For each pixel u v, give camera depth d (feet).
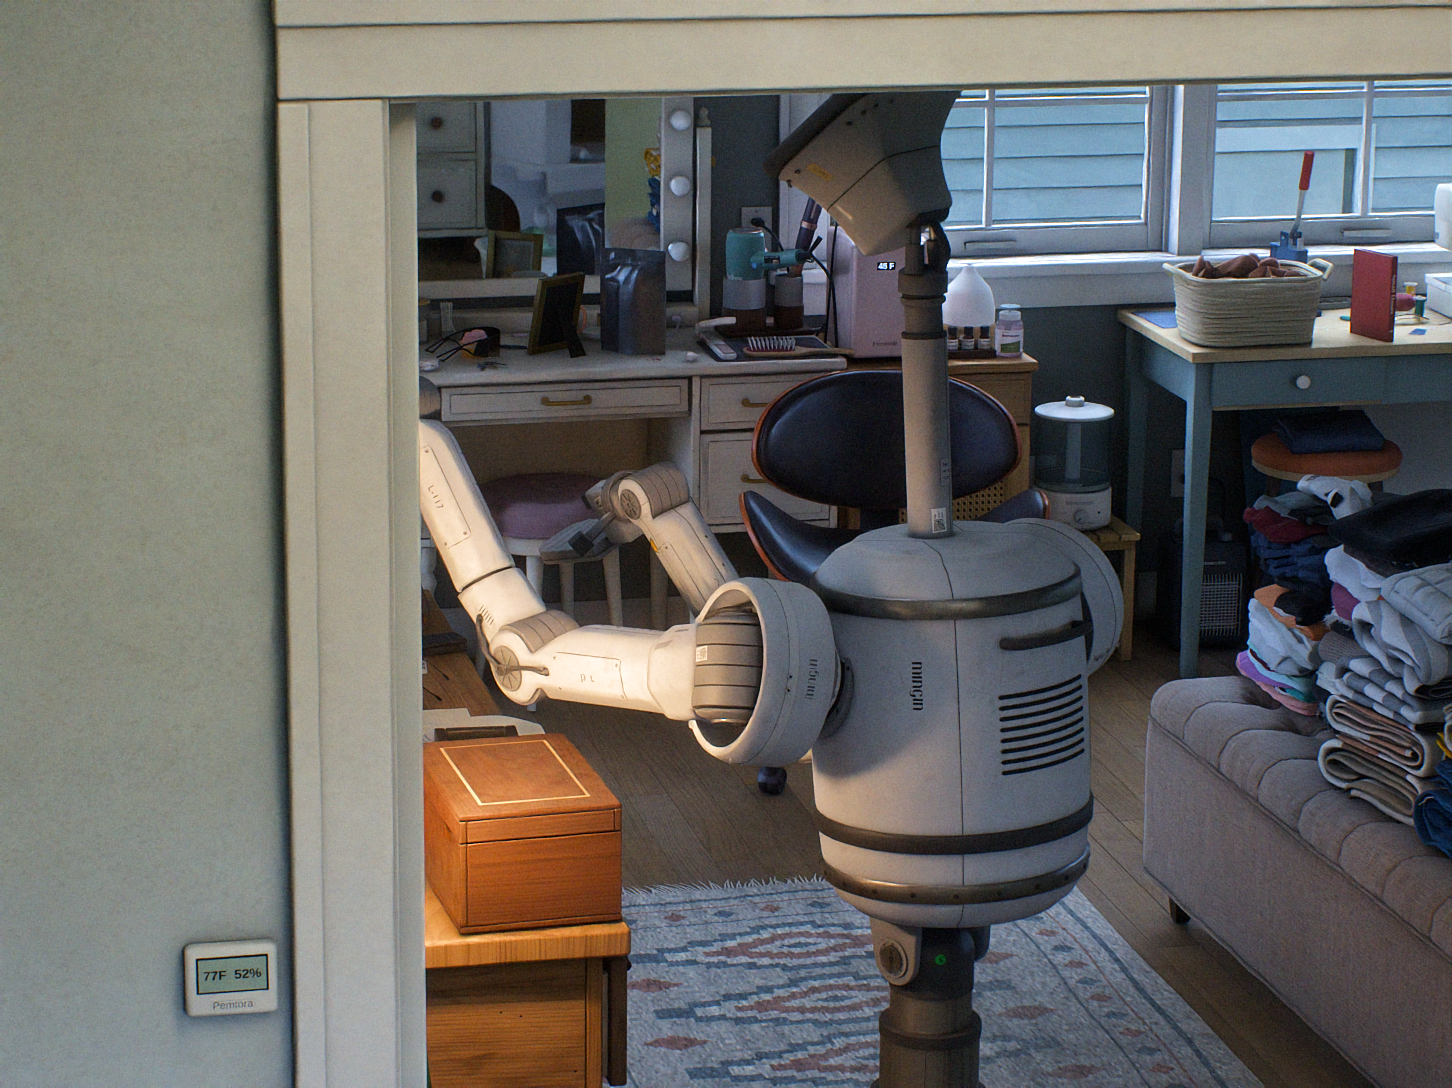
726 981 21.272
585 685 14.475
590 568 27.725
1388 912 18.976
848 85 8.369
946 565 13.806
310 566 8.349
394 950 8.644
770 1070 20.015
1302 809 20.001
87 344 8.177
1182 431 28.498
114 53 8.036
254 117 8.136
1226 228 28.449
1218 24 8.524
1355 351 26.792
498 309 26.912
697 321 27.083
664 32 8.246
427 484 15.056
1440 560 20.173
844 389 25.131
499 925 14.056
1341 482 21.441
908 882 13.944
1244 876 20.764
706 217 27.008
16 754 8.367
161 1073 8.627
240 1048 8.655
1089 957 21.687
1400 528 20.505
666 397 25.871
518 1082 14.255
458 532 15.008
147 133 8.094
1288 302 26.639
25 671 8.325
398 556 8.595
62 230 8.104
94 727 8.391
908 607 13.722
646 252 26.012
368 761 8.508
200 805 8.490
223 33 8.077
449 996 14.107
